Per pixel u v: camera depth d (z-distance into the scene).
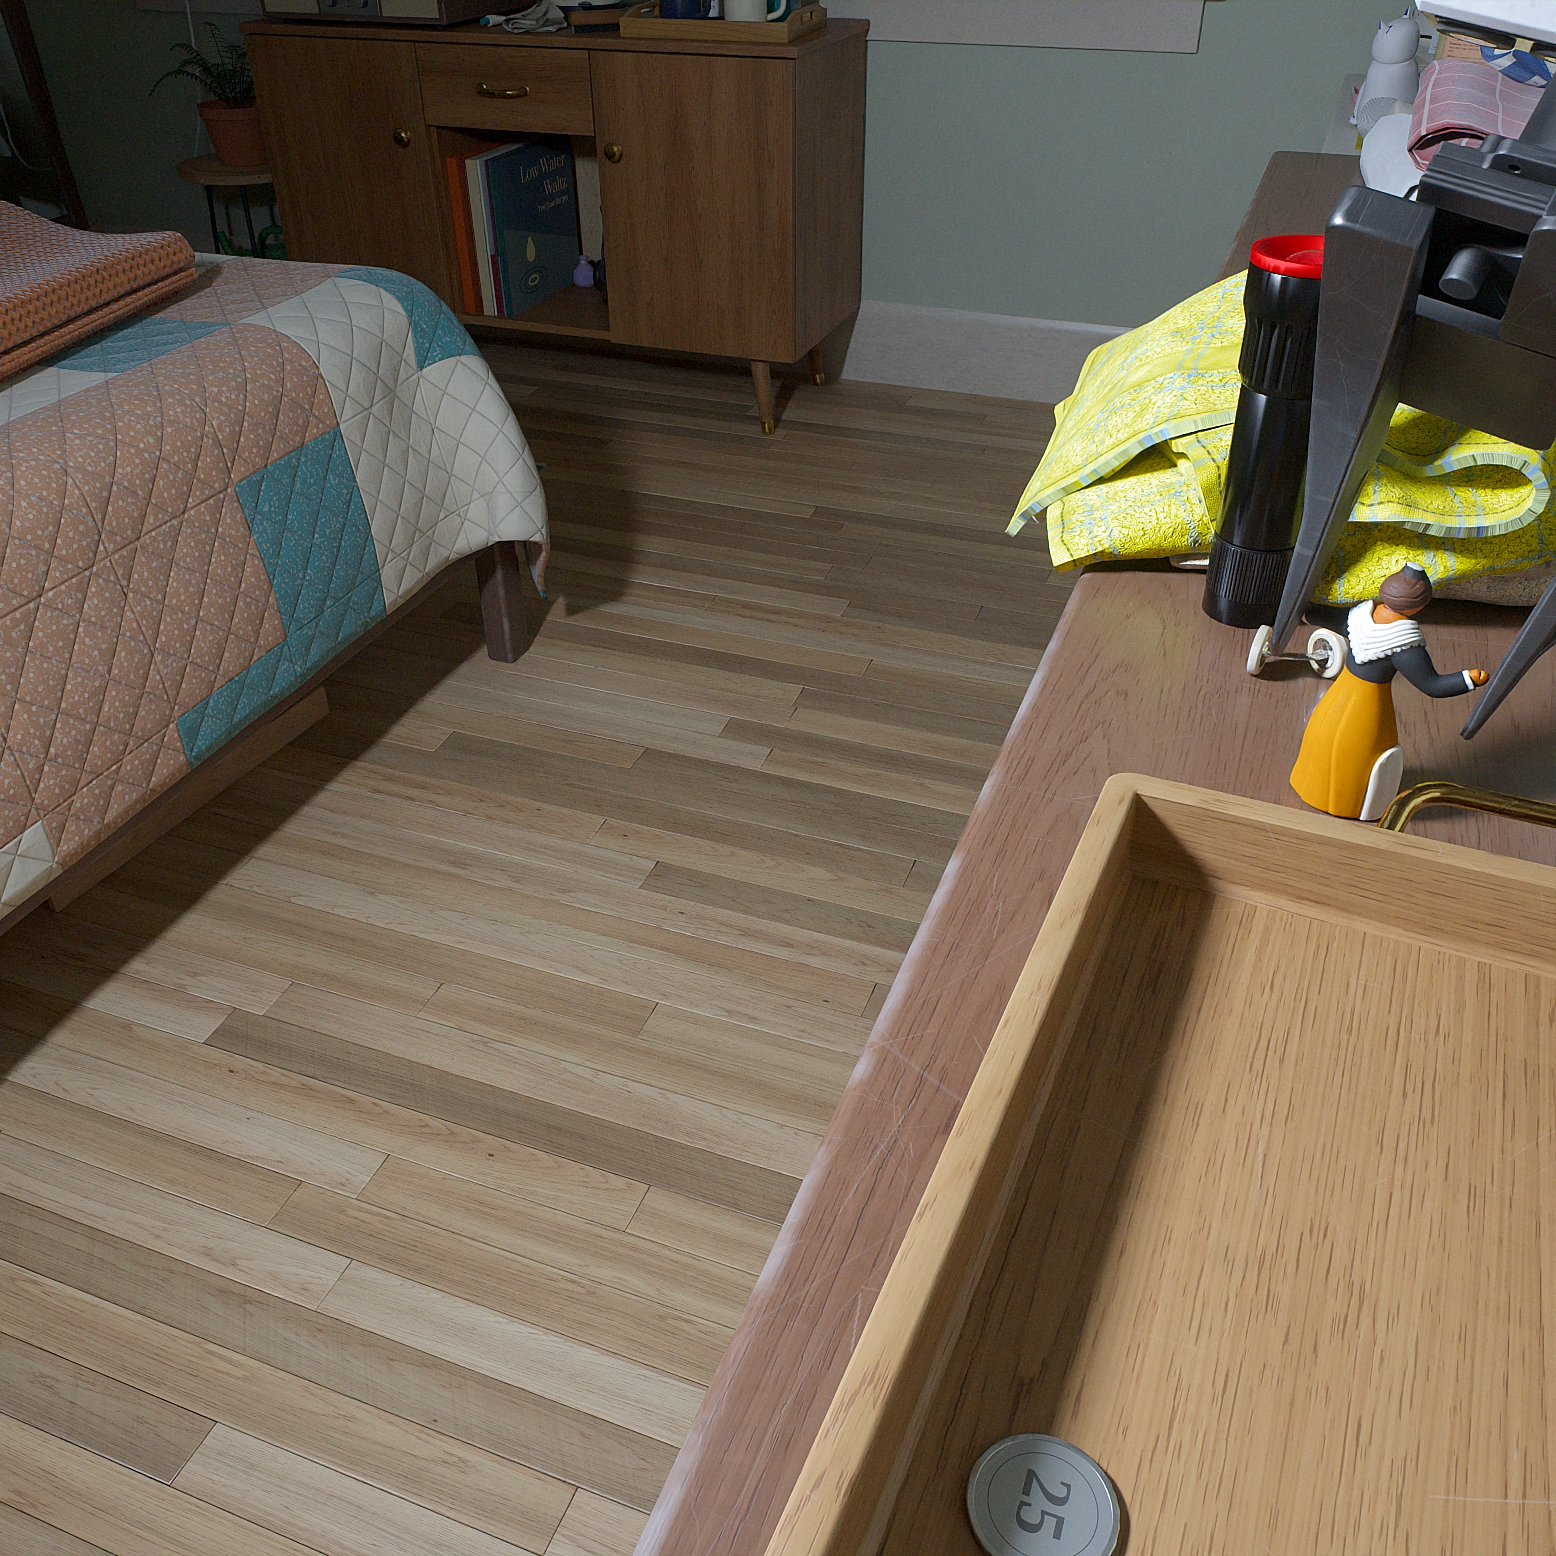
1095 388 0.581
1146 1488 0.229
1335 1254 0.266
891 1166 0.292
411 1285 1.264
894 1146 0.296
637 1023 1.534
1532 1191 0.277
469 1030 1.527
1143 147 2.774
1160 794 0.349
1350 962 0.333
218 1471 1.124
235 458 1.548
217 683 1.554
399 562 1.833
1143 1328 0.253
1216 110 2.694
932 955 0.345
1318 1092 0.299
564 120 2.717
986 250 2.991
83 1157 1.389
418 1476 1.119
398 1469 1.124
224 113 3.142
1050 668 0.459
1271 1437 0.236
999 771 0.411
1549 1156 0.285
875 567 2.444
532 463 1.929
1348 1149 0.287
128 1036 1.525
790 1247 0.276
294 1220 1.324
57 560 1.349
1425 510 0.451
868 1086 0.310
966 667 2.159
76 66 3.568
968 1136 0.260
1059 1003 0.304
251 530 1.579
